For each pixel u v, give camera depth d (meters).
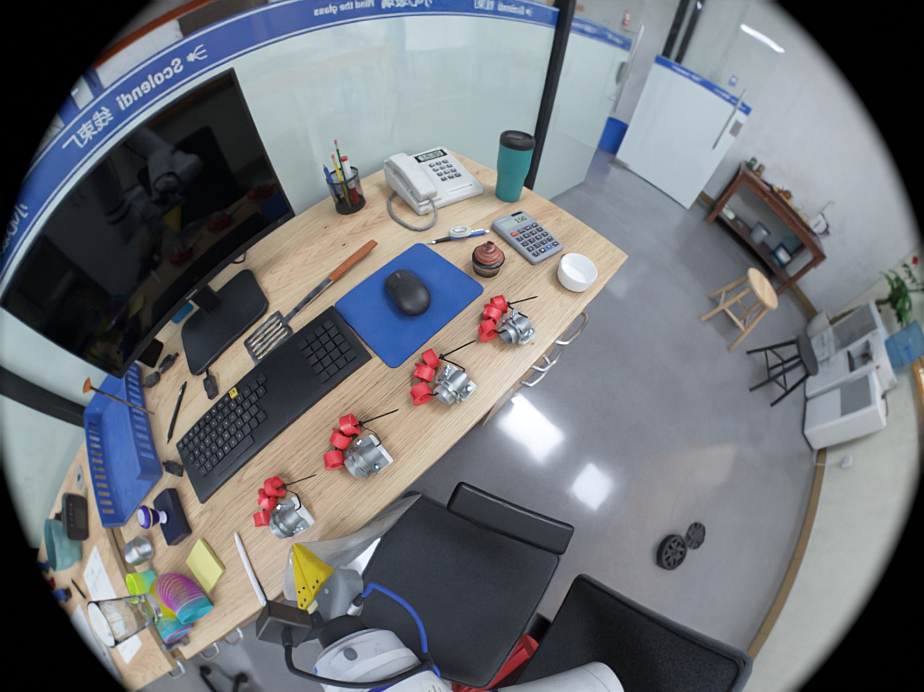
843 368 0.859
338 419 0.409
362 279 0.521
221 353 0.437
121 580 0.187
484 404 0.429
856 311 0.824
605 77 0.994
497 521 0.408
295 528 0.302
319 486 0.364
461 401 0.430
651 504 0.991
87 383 0.204
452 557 0.545
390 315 0.484
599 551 0.915
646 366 1.275
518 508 0.419
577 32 0.633
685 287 1.538
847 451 0.708
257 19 0.182
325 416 0.409
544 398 1.191
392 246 0.559
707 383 1.247
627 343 1.325
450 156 0.643
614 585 0.843
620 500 1.006
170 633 0.148
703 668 0.105
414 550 0.548
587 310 1.396
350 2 0.261
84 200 0.108
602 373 1.250
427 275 0.523
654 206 1.935
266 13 0.182
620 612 0.281
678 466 1.060
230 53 0.209
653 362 1.286
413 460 0.390
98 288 0.193
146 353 0.388
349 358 0.434
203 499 0.318
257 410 0.386
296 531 0.300
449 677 0.401
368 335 0.466
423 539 0.560
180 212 0.267
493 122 0.886
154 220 0.234
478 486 1.033
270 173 0.356
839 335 1.068
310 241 0.567
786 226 1.492
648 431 1.135
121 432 0.338
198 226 0.310
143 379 0.403
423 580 0.519
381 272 0.524
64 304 0.138
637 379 1.243
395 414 0.417
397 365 0.446
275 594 0.279
